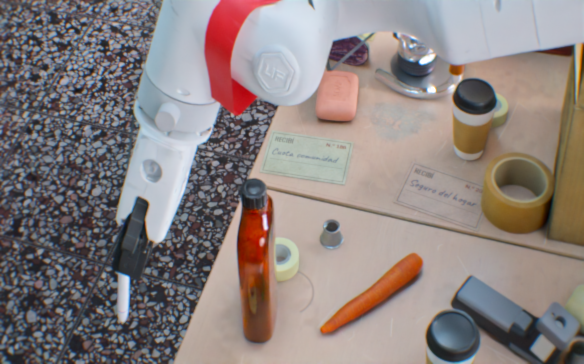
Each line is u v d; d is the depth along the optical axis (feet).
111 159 8.693
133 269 3.319
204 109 2.971
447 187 4.938
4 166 8.659
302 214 4.843
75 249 8.032
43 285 7.793
